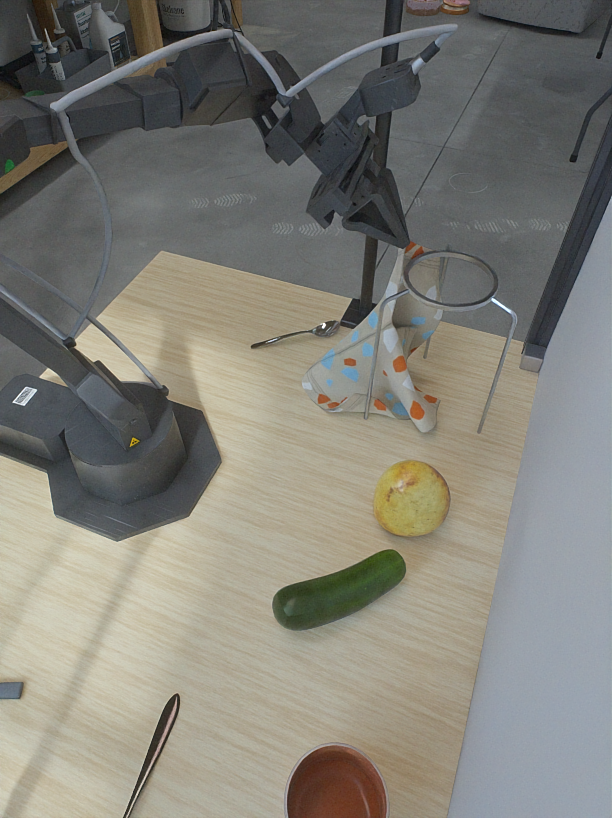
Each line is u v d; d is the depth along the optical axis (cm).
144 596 63.0
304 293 96.1
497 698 44.6
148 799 51.1
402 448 75.6
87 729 54.7
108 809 50.7
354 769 51.9
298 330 90.3
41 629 60.7
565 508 41.4
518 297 211.5
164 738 53.8
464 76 342.4
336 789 51.4
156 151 284.5
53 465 73.0
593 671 26.2
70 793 51.4
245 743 53.9
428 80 338.9
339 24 401.8
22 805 50.9
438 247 231.7
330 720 55.1
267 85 52.9
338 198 53.7
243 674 57.8
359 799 51.0
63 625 61.0
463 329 90.3
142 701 56.2
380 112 52.0
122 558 65.8
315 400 80.7
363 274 85.0
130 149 285.9
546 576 40.8
